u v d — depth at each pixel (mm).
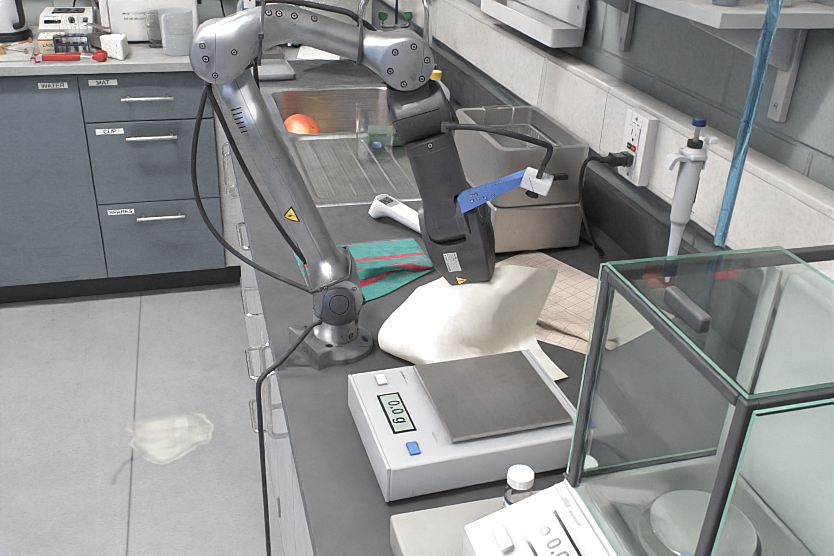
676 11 982
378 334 1146
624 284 618
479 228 1061
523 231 1444
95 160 2786
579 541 701
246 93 983
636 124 1339
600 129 1502
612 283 632
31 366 2648
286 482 1587
